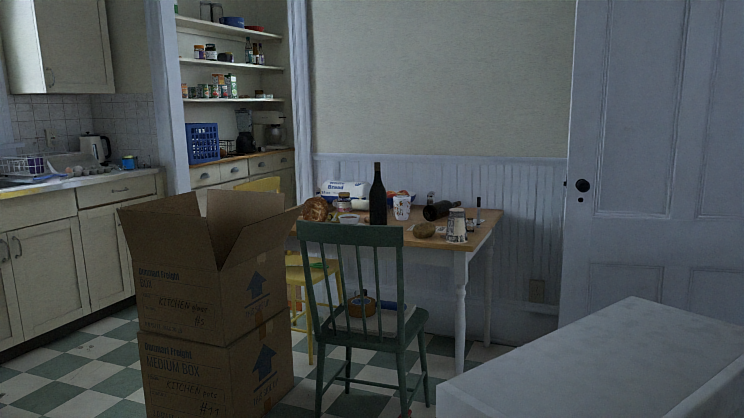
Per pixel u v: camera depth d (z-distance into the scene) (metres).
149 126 3.577
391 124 2.913
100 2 3.412
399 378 1.940
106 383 2.554
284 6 4.792
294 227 2.436
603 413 0.933
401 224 2.454
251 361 2.146
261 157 4.527
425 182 2.899
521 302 2.821
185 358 2.090
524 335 2.841
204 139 3.837
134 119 3.616
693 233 2.305
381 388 2.462
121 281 3.364
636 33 2.204
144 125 3.593
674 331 1.253
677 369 1.078
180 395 2.143
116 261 3.319
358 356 2.776
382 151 2.966
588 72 2.264
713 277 2.335
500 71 2.636
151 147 3.607
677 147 2.247
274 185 2.989
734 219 2.264
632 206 2.348
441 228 2.355
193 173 3.769
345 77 2.963
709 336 1.223
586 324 1.301
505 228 2.779
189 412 2.144
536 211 2.699
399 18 2.779
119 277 3.348
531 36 2.549
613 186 2.348
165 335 2.124
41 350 2.916
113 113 3.680
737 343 1.186
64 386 2.534
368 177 3.025
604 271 2.433
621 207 2.359
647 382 1.032
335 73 2.981
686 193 2.278
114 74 3.613
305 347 2.890
